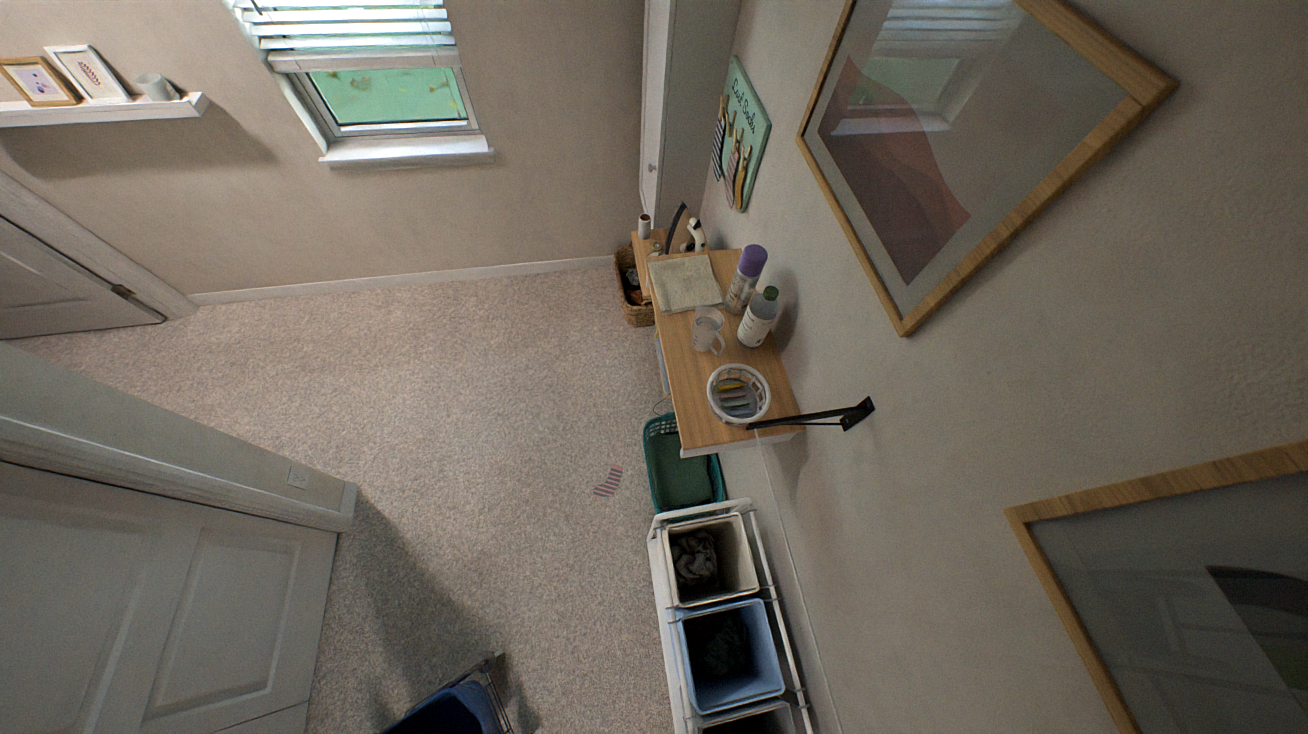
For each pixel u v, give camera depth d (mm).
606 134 2047
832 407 956
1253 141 312
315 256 2353
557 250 2659
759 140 1127
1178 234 360
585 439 2249
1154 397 390
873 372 797
